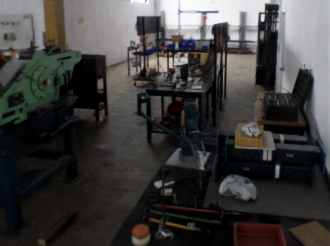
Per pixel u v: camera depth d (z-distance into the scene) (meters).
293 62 4.417
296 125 2.895
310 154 1.914
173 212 1.666
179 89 4.645
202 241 1.448
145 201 1.764
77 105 5.787
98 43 11.090
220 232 1.511
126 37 13.487
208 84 5.011
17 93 2.685
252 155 1.988
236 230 1.491
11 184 2.665
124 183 3.603
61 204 3.173
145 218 1.594
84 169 3.918
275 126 2.943
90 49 10.562
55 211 3.055
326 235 1.469
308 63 3.158
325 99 2.338
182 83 4.987
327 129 2.234
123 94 7.706
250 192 1.756
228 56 15.125
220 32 5.270
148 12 16.101
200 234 1.496
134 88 8.352
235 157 2.073
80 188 3.480
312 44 2.970
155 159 4.225
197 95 4.520
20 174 3.760
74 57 3.548
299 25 3.926
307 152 1.916
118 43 12.721
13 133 2.687
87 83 5.669
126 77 9.828
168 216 1.632
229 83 9.060
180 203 1.748
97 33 10.990
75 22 9.608
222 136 2.175
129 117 5.967
